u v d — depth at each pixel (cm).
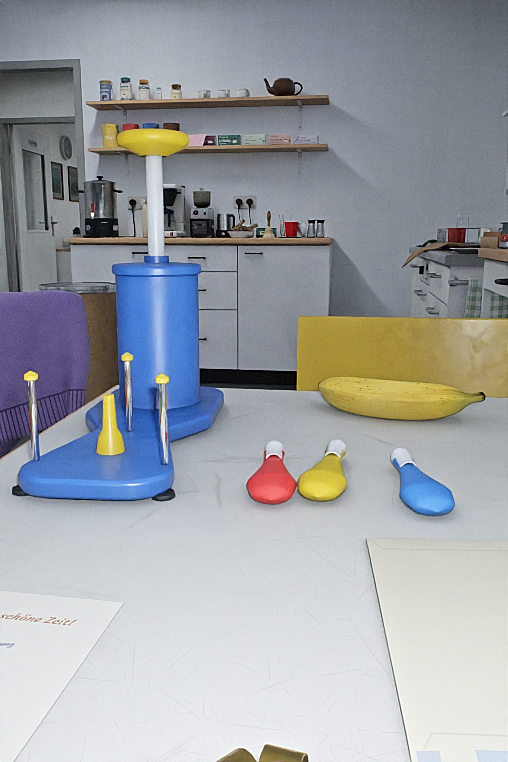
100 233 429.4
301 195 445.3
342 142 435.3
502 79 415.0
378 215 440.9
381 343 110.5
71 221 904.4
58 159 859.2
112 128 438.6
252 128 441.5
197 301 66.6
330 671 28.9
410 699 26.7
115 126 439.6
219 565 38.1
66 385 136.0
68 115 667.5
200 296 419.0
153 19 437.0
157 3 434.8
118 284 64.7
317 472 48.3
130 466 49.0
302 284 408.7
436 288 277.1
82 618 32.8
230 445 59.8
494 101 418.1
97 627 32.1
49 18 446.1
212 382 435.5
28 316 132.0
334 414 70.2
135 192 460.4
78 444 54.1
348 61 425.4
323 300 408.8
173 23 435.8
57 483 46.4
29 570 37.6
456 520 44.2
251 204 450.8
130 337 64.5
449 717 25.6
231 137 430.9
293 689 27.8
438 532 42.4
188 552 39.7
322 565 38.2
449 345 110.0
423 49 418.0
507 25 408.9
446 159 428.4
